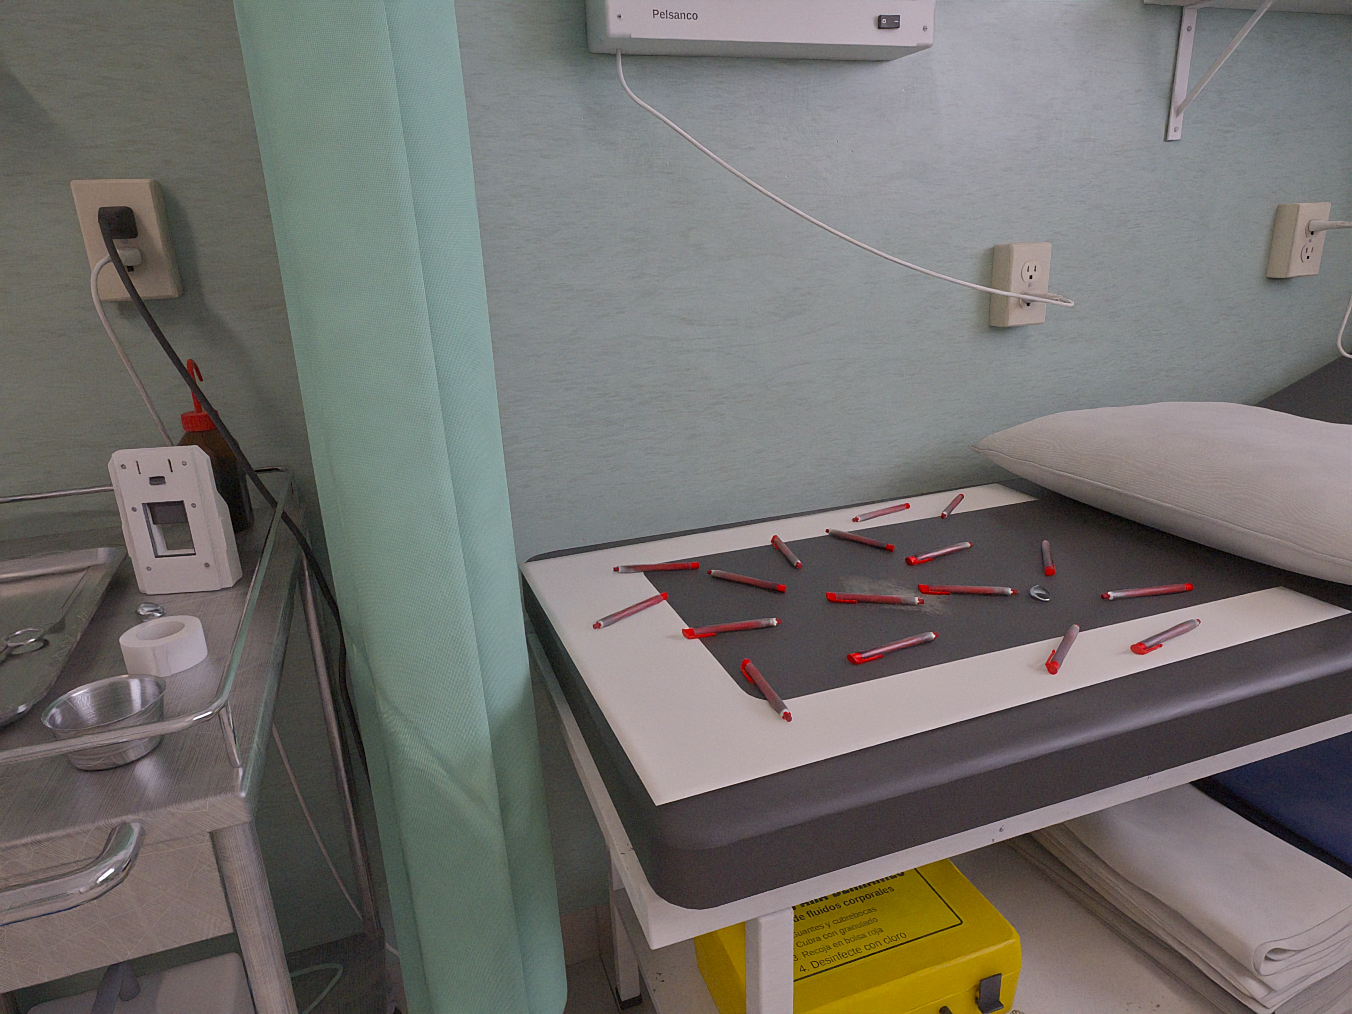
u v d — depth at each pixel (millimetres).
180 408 966
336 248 624
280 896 1174
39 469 937
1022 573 946
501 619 769
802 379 1220
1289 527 857
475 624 749
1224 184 1375
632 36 932
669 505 1205
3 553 874
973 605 873
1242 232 1416
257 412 993
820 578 956
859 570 973
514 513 1132
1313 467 890
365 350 647
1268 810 1280
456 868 794
